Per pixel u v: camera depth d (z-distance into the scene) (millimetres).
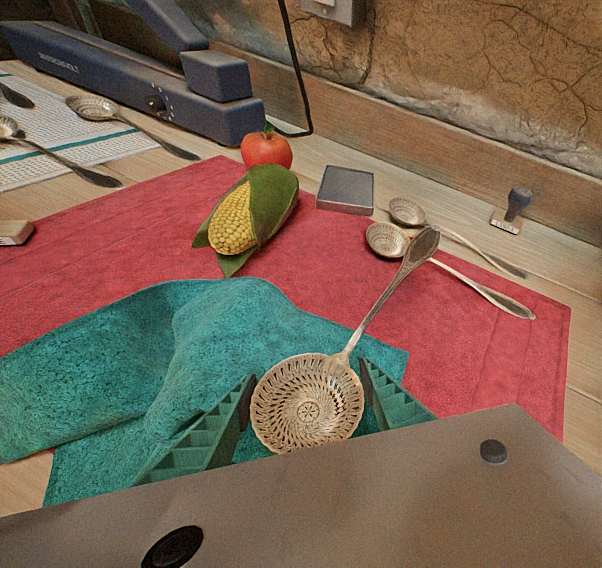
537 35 370
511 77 407
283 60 518
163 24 385
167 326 232
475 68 417
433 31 409
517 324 320
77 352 169
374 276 328
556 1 349
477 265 383
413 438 76
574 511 56
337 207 388
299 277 307
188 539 52
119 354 184
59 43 457
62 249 274
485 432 78
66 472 171
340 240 358
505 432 78
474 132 469
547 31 365
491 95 429
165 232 314
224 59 405
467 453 71
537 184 451
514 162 445
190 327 219
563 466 66
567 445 247
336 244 351
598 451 248
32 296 240
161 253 294
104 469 173
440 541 51
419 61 438
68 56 457
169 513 58
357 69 476
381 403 128
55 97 461
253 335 204
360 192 421
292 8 463
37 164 349
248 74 431
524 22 367
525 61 390
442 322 302
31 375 158
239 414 132
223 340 191
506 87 416
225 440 114
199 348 185
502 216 453
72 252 274
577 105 397
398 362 258
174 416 154
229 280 252
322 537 52
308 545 51
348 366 173
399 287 324
